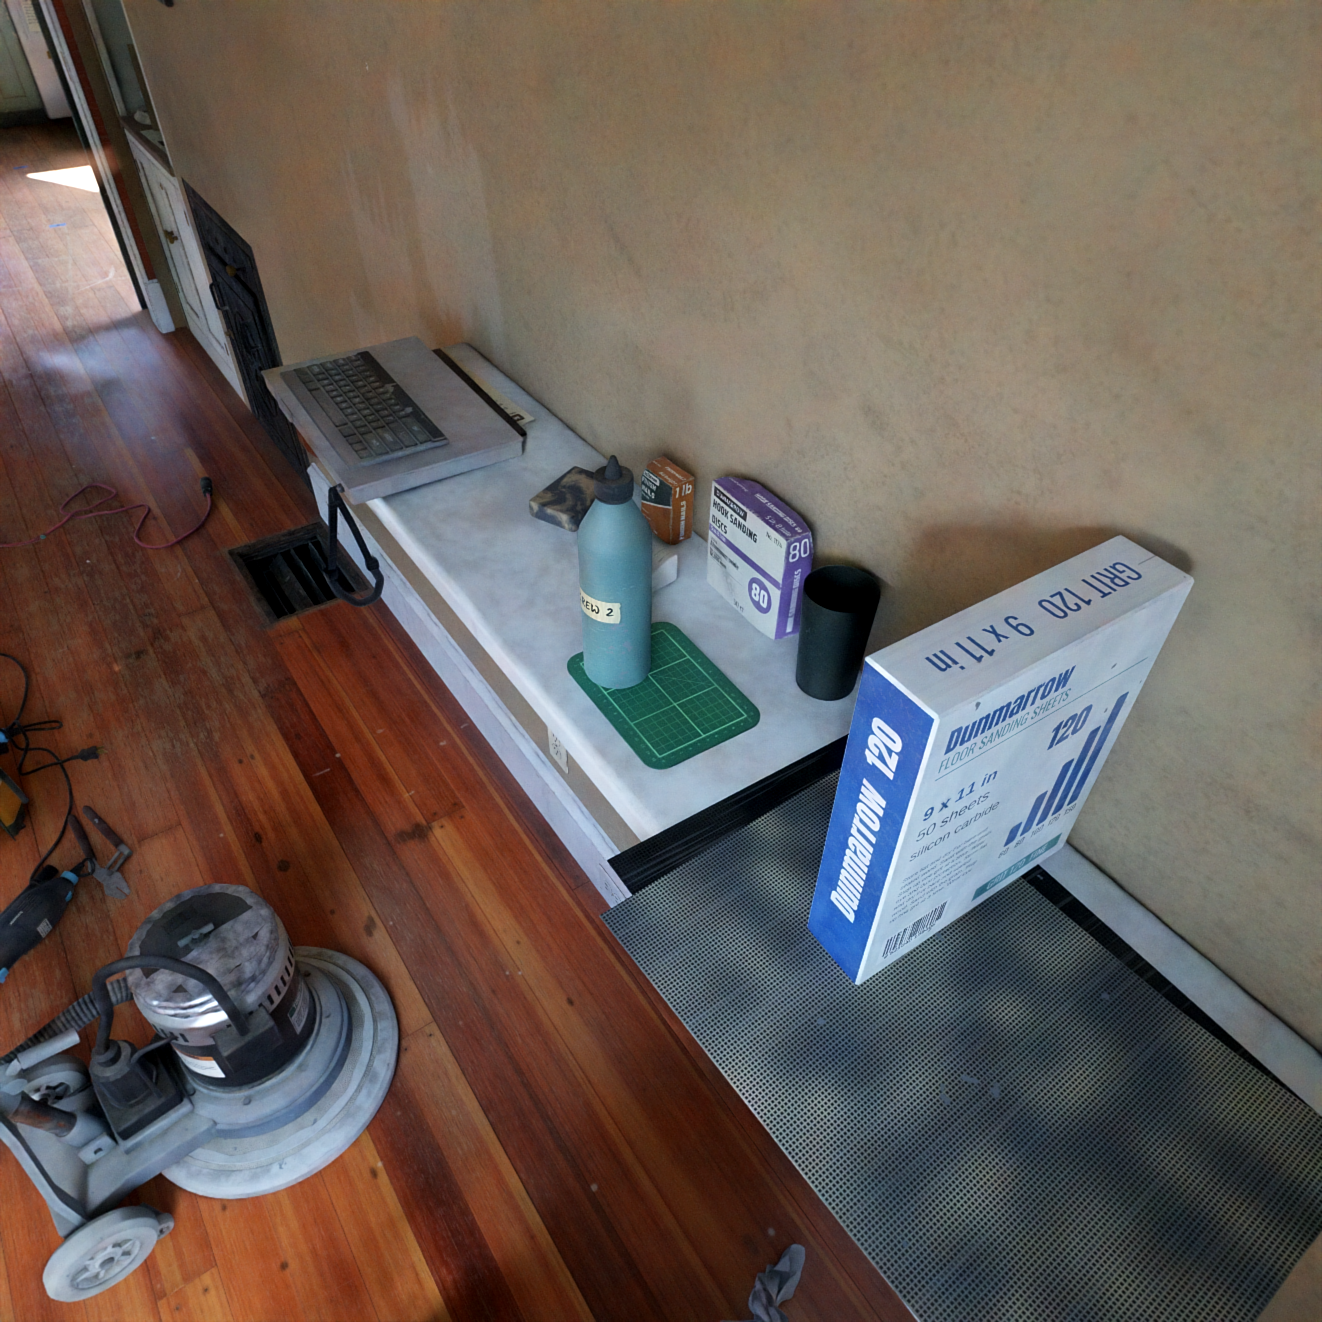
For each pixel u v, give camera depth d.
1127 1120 0.653
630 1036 1.799
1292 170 0.510
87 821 2.133
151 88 2.810
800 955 0.743
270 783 2.224
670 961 0.737
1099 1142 0.642
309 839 2.111
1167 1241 0.590
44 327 3.969
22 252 4.563
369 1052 1.703
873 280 0.782
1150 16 0.539
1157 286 0.593
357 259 1.845
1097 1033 0.702
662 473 1.101
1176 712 0.698
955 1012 0.712
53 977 1.859
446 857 2.084
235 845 2.095
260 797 2.194
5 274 4.364
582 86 1.017
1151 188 0.574
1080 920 0.774
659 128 0.937
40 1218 1.553
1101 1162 0.632
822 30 0.730
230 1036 1.421
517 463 1.267
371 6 1.370
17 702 2.396
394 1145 1.647
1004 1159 0.635
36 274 4.372
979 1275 0.582
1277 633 0.613
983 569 0.802
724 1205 1.590
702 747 0.901
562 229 1.163
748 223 0.882
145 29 2.589
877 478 0.868
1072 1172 0.628
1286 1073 0.687
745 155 0.851
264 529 2.960
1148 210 0.580
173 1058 1.609
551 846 2.112
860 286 0.797
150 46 2.616
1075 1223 0.603
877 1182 0.624
